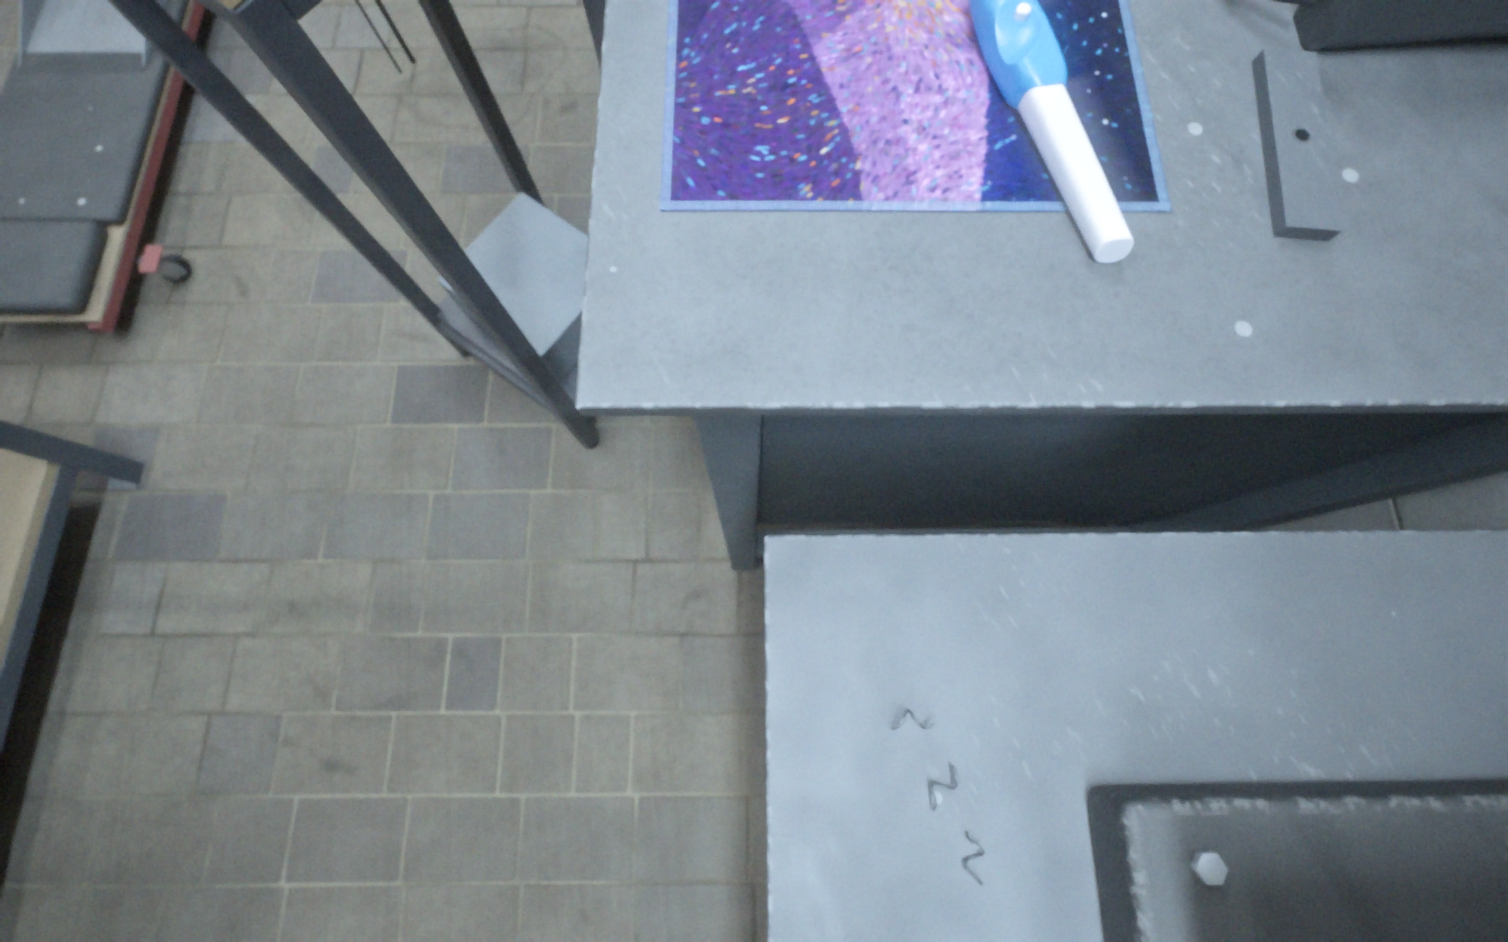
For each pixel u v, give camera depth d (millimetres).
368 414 1197
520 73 1409
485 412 1202
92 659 1076
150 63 1268
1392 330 284
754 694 1073
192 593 1107
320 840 1009
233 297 1258
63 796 1023
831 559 335
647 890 996
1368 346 282
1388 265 293
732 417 373
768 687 318
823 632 325
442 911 984
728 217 296
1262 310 286
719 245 292
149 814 1016
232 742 1045
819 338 280
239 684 1068
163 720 1053
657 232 294
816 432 499
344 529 1139
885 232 295
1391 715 317
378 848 1006
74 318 1142
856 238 294
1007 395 274
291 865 999
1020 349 280
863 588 331
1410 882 266
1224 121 313
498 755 1044
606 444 1186
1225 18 330
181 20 1314
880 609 328
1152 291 288
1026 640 325
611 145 306
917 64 320
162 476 1161
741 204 297
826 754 310
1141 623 328
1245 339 282
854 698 317
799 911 292
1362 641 326
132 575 1114
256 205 1314
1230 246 295
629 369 276
